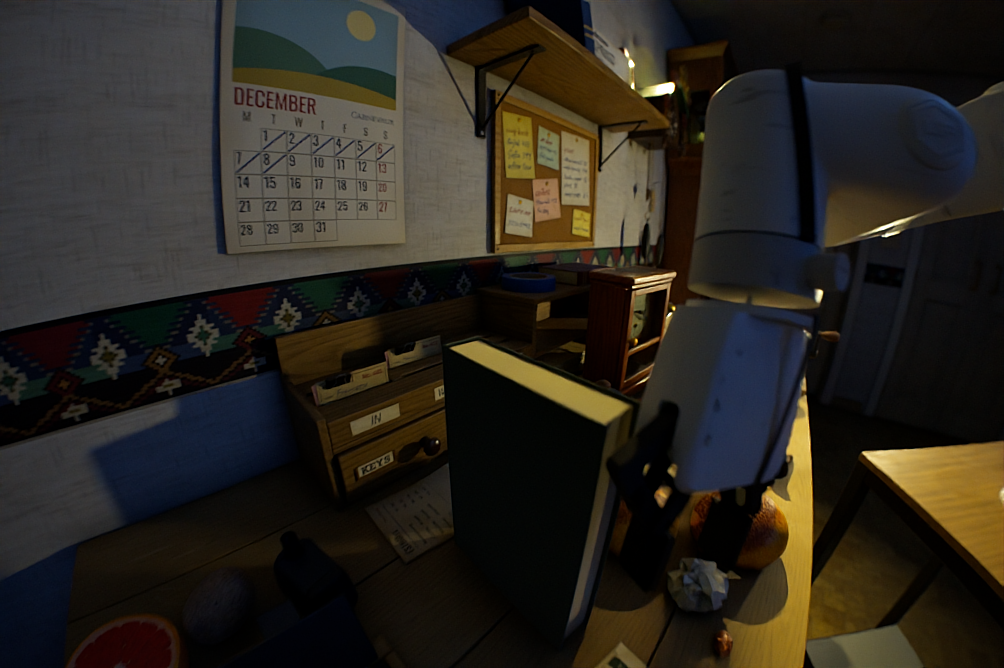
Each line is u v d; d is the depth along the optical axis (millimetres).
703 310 164
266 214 398
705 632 246
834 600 770
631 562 174
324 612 215
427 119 549
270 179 392
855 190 135
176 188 319
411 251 589
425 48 508
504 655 244
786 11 1133
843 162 130
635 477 161
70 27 187
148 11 237
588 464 188
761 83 144
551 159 804
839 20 1028
